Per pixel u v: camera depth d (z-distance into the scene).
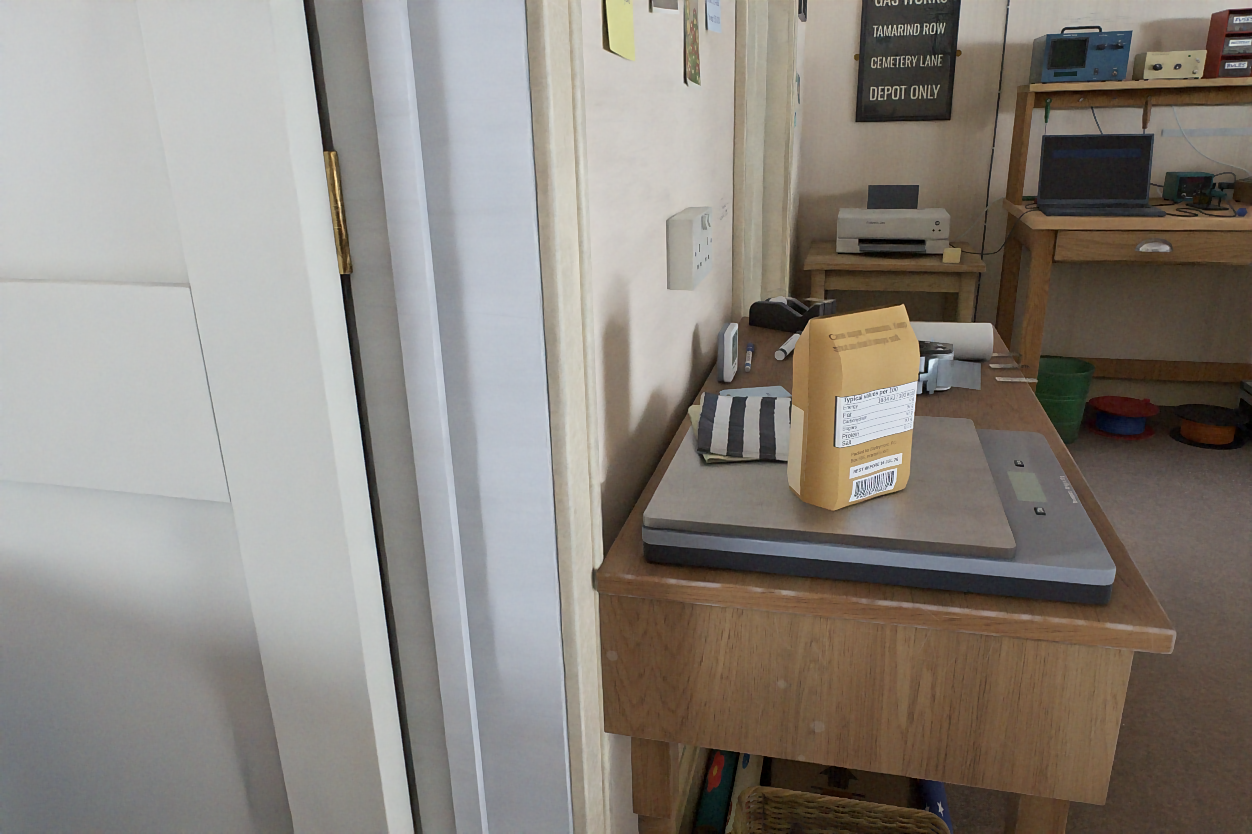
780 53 2.601
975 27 3.151
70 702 0.886
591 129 0.752
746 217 2.779
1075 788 0.730
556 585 0.730
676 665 0.786
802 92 3.330
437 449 0.699
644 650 0.790
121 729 0.879
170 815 0.903
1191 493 2.633
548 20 0.591
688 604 0.763
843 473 0.752
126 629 0.830
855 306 3.572
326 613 0.740
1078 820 1.449
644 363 0.999
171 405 0.711
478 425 0.696
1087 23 3.065
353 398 0.705
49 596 0.843
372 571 0.749
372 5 0.596
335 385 0.680
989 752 0.739
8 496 0.813
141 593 0.809
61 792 0.938
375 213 0.659
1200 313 3.274
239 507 0.727
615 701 0.816
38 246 0.711
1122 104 3.048
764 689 0.772
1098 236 2.681
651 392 1.044
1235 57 2.925
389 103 0.616
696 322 1.322
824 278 3.022
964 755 0.745
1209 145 3.095
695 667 0.782
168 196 0.664
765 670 0.766
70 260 0.707
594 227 0.777
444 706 0.784
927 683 0.732
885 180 3.390
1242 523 2.440
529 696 0.772
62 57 0.649
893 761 0.764
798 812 1.315
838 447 0.744
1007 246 3.273
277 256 0.640
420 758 0.828
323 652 0.755
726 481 0.833
